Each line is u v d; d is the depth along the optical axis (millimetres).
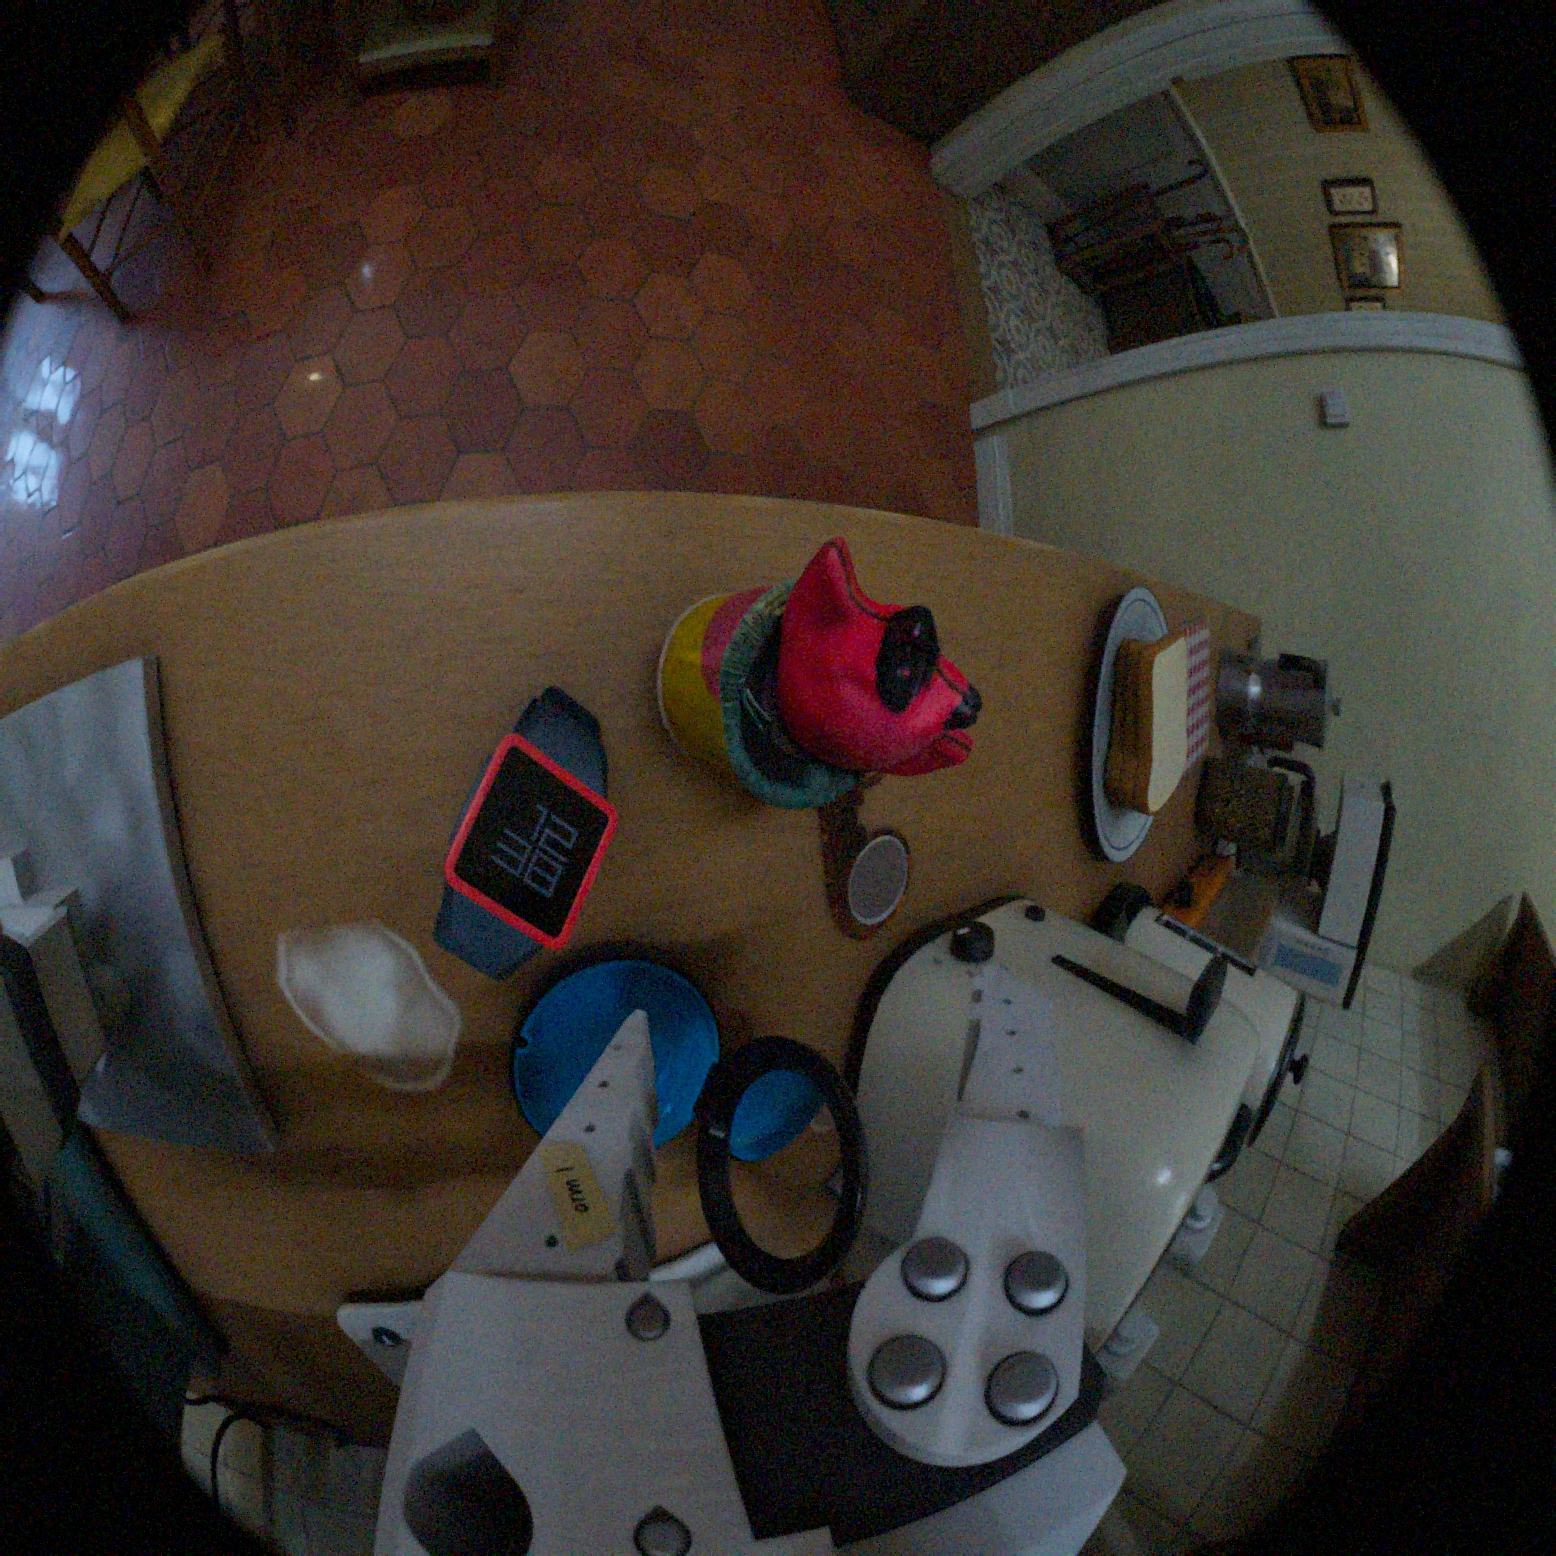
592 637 182
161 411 463
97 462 359
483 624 164
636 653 190
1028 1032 77
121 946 83
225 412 573
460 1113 174
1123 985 196
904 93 1029
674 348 1023
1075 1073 159
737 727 121
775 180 1056
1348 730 569
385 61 432
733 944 223
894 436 1316
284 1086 134
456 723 163
